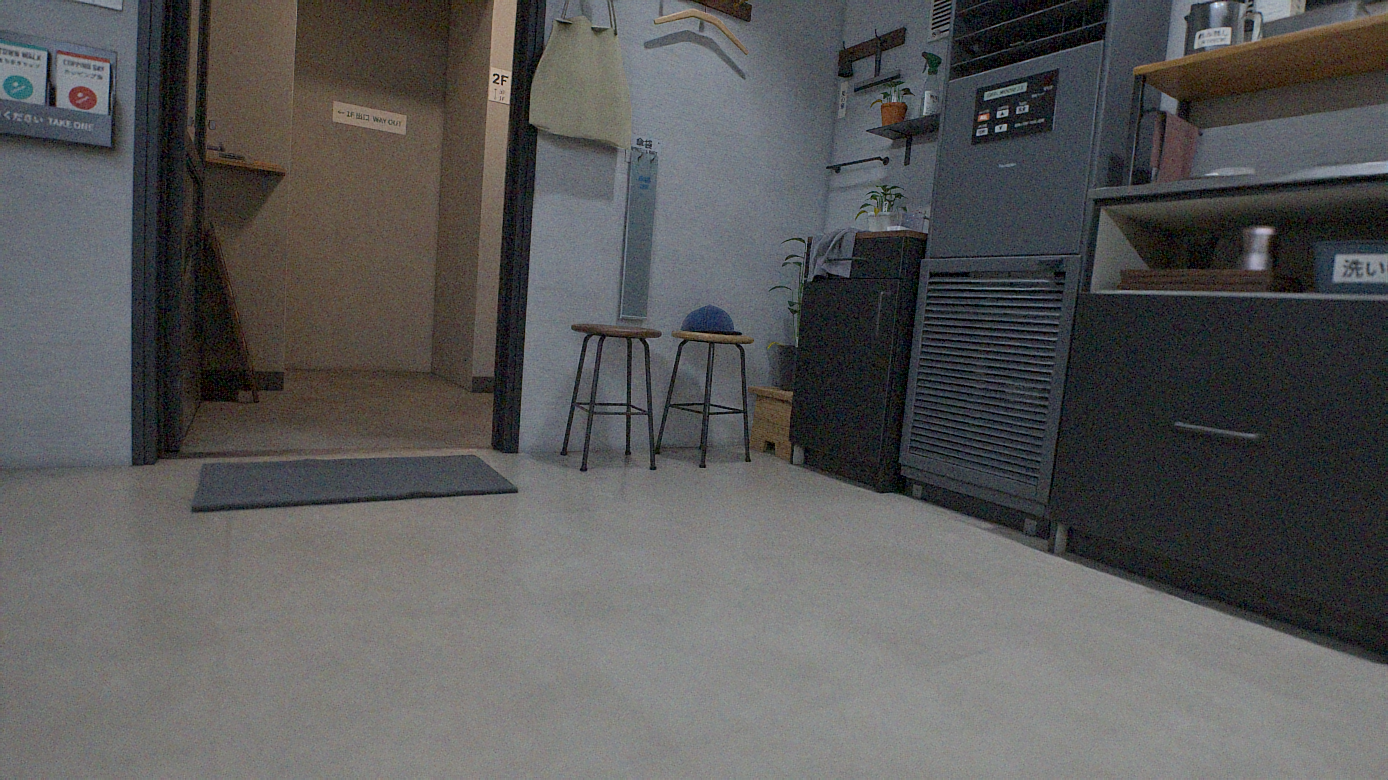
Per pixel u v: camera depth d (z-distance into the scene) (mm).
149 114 1691
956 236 2025
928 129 2436
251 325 3167
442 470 1978
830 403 2342
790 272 2860
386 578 1211
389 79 4223
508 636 1039
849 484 2273
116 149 1665
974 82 1975
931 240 2104
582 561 1379
